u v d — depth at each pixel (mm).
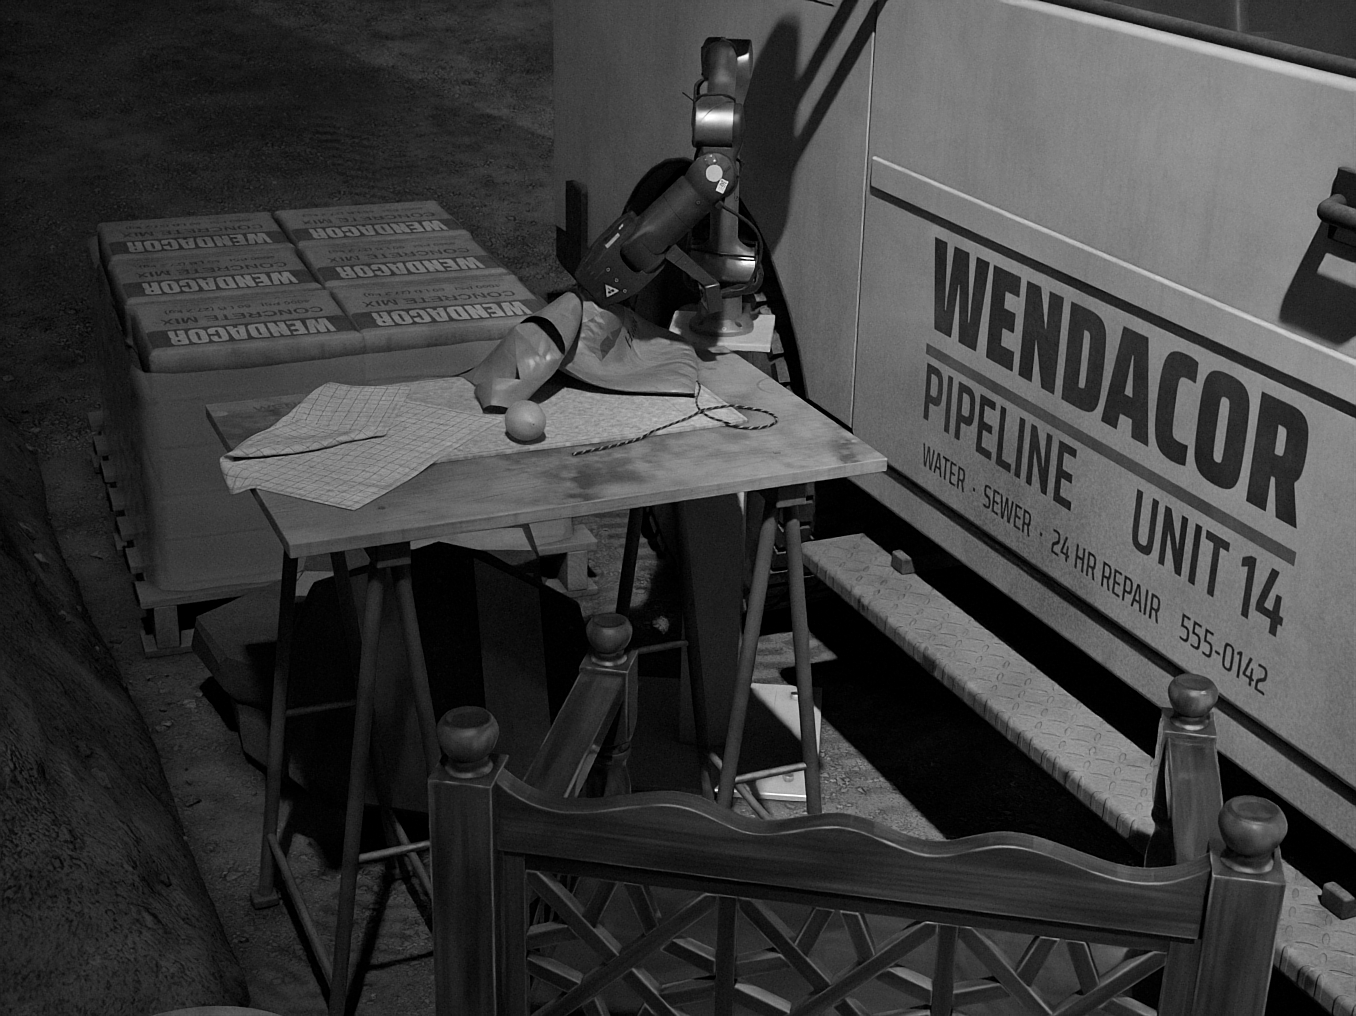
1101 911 1603
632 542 2977
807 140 3227
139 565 3805
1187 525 2410
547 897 1714
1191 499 2395
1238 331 2261
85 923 2586
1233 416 2299
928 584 3133
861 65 3024
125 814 2854
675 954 1710
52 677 3118
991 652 2910
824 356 3278
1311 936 2246
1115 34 2410
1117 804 2512
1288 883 2348
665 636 3837
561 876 2186
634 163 3948
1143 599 2518
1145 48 2359
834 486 3542
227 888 2996
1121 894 1594
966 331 2832
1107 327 2510
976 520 2881
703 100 2740
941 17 2779
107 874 2665
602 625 2227
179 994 2610
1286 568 2249
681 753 3383
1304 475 2199
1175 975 1618
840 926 2209
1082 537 2629
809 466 2511
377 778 2950
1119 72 2413
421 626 3015
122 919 2627
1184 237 2339
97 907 2611
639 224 2747
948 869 1617
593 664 2239
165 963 2625
